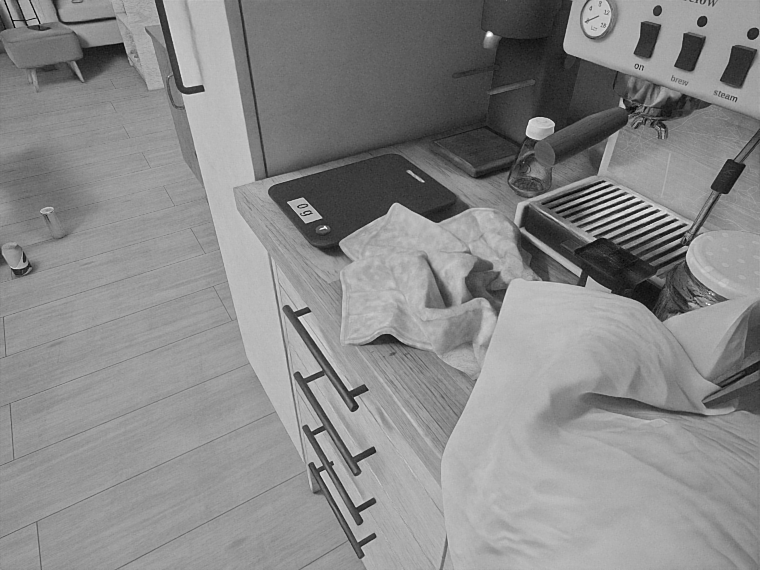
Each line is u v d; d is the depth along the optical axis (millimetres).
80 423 1513
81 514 1307
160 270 2060
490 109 844
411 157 828
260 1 644
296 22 682
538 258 625
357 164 771
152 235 2246
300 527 1283
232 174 900
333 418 867
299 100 746
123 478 1382
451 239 587
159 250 2163
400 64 799
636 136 614
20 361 1695
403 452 616
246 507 1321
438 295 509
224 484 1369
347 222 652
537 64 731
